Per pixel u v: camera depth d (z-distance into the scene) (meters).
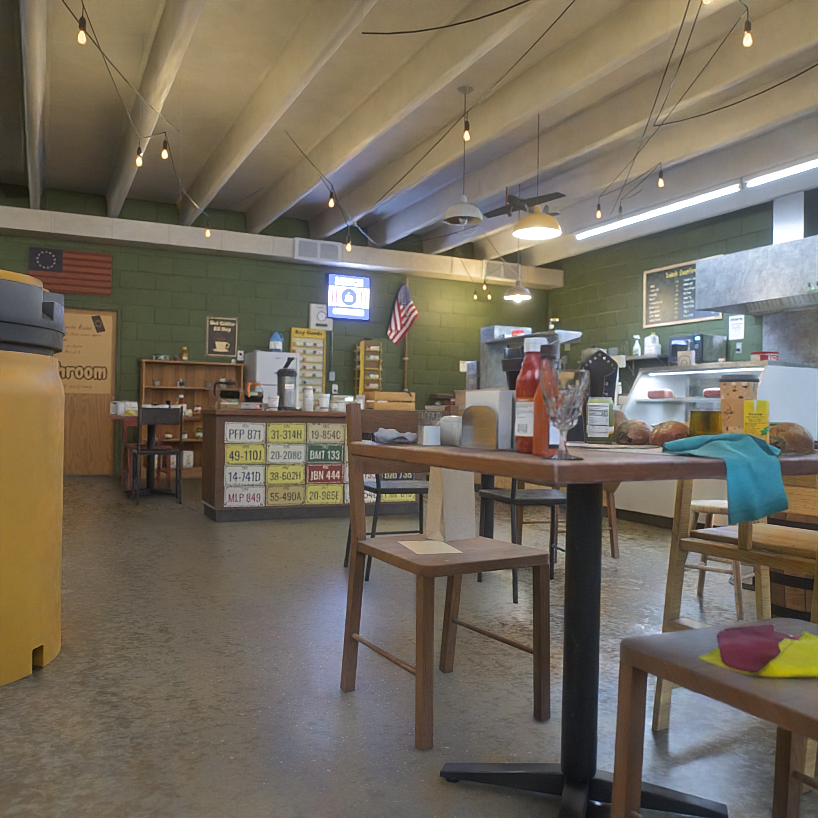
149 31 5.017
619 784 1.244
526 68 5.469
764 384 5.146
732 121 5.904
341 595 3.433
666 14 4.289
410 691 2.259
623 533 5.408
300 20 4.844
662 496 5.679
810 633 1.313
